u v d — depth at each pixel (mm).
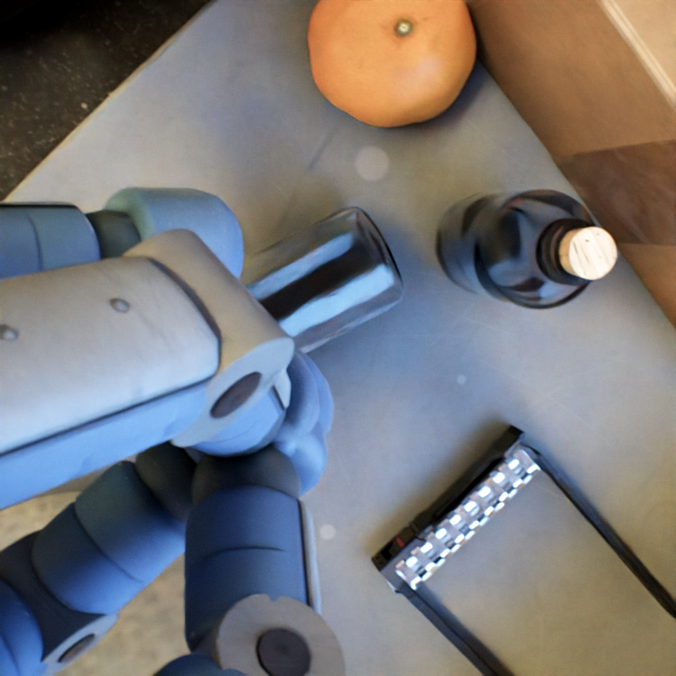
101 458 105
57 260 171
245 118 349
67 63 1047
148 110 342
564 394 386
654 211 325
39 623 164
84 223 177
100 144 341
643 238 350
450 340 374
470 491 369
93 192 343
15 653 159
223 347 116
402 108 318
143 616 293
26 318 97
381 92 312
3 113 1042
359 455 374
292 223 357
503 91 362
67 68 1048
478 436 382
